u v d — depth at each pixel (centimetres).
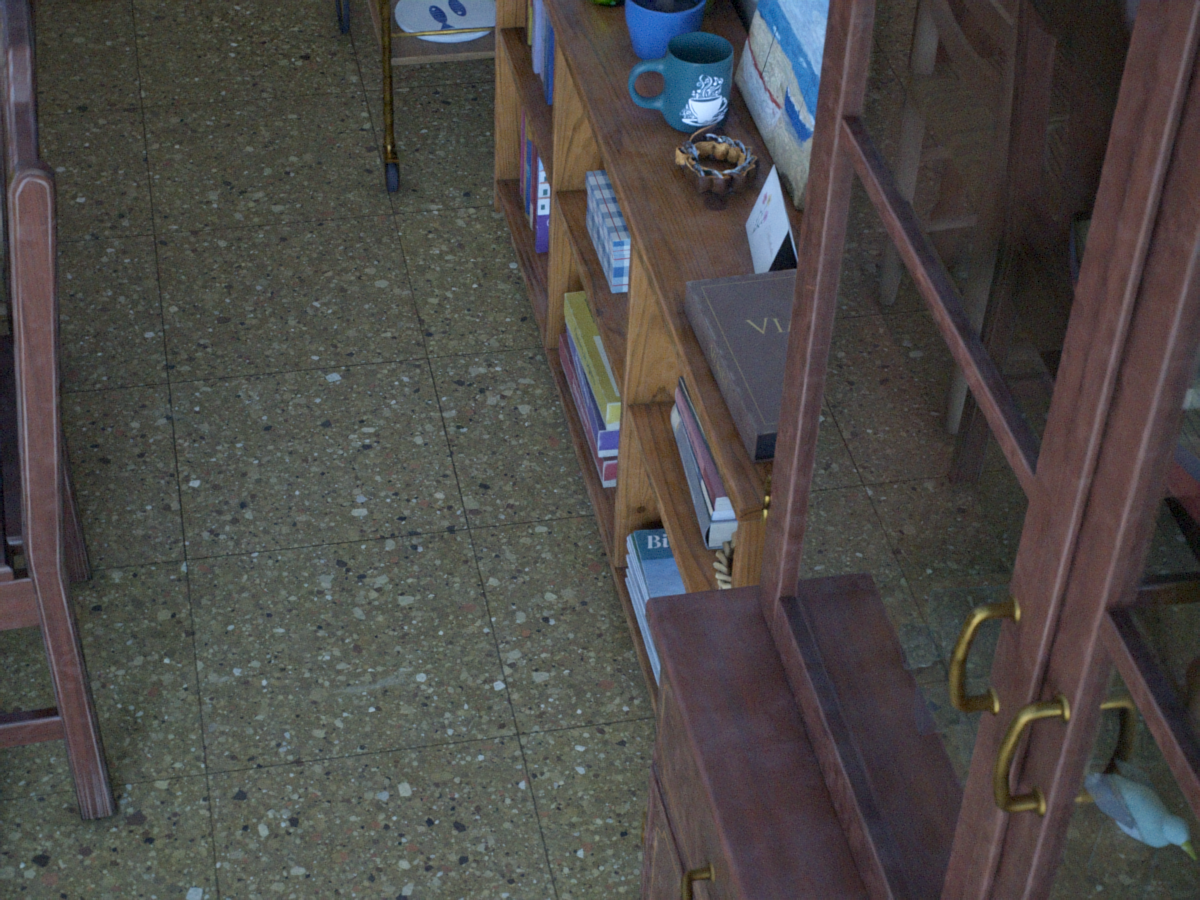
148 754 284.3
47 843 272.9
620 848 275.3
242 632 301.4
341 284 362.2
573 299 324.4
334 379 343.5
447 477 327.0
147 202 378.1
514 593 308.9
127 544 313.8
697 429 269.0
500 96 364.0
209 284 361.0
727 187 266.8
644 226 262.7
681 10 289.0
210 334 351.0
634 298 273.6
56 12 425.3
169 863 271.2
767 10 278.0
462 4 381.0
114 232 371.1
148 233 371.2
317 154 391.1
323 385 342.3
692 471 269.2
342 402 339.3
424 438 333.5
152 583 308.0
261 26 424.0
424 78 411.6
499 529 318.8
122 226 372.5
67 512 298.5
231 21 425.0
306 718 289.9
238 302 357.6
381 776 282.9
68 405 336.6
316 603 306.1
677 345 245.9
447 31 367.6
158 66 411.7
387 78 370.5
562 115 312.7
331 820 277.1
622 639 302.9
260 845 273.8
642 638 293.3
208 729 287.9
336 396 340.4
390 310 357.3
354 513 320.3
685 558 263.1
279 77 410.2
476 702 293.1
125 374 342.7
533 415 338.5
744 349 238.9
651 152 274.9
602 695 294.8
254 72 411.2
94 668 295.4
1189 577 141.9
